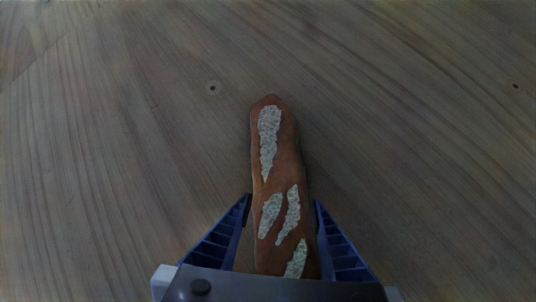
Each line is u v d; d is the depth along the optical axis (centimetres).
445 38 23.2
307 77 24.8
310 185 20.7
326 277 12.3
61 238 23.9
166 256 20.9
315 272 15.9
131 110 28.4
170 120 26.5
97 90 31.5
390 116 21.4
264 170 19.3
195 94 27.1
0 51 47.9
